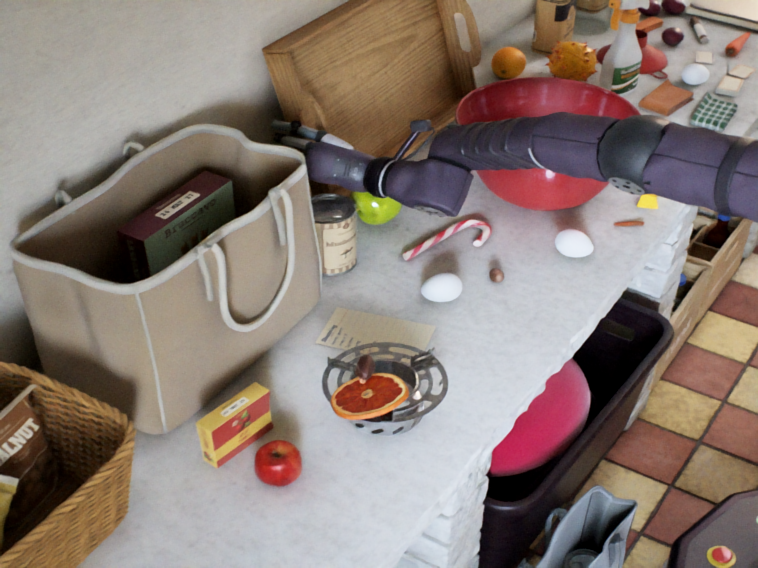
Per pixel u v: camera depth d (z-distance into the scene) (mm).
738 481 2206
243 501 1229
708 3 2291
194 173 1461
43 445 1180
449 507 1420
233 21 1465
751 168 1076
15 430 1146
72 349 1273
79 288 1171
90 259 1359
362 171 1516
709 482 2205
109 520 1158
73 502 1041
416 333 1461
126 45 1309
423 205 1467
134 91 1357
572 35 2215
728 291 2711
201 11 1400
